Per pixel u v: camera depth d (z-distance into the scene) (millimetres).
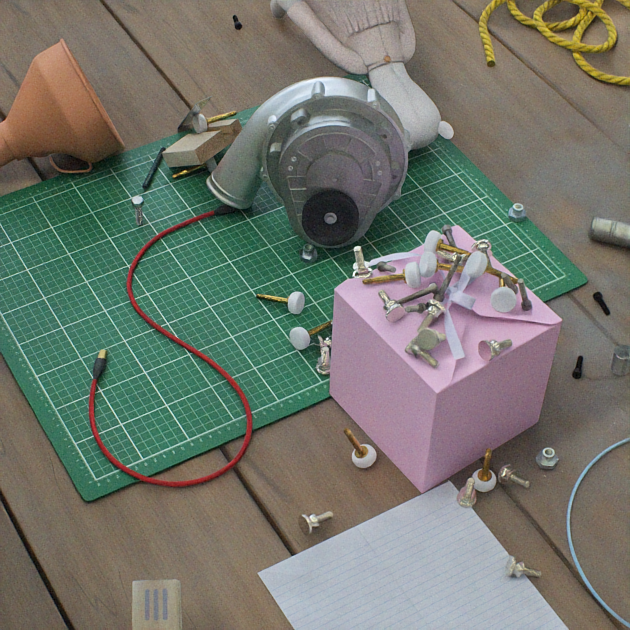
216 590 1228
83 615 1206
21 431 1349
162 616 1124
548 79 1764
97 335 1434
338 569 1244
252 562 1249
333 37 1641
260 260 1516
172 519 1281
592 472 1327
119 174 1612
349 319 1273
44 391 1380
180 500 1296
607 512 1294
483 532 1275
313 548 1260
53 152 1570
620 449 1347
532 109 1719
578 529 1280
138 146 1655
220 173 1535
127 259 1514
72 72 1525
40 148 1565
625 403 1388
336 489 1308
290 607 1215
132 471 1306
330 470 1324
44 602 1214
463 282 1256
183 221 1558
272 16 1850
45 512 1282
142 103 1714
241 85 1742
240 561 1250
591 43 1823
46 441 1341
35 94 1537
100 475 1309
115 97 1722
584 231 1564
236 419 1360
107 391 1382
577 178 1628
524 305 1249
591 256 1536
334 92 1464
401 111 1602
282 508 1292
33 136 1554
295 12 1654
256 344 1430
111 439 1339
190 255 1519
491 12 1852
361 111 1470
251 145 1508
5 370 1404
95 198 1582
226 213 1561
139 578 1234
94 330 1439
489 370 1228
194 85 1740
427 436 1245
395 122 1479
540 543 1268
